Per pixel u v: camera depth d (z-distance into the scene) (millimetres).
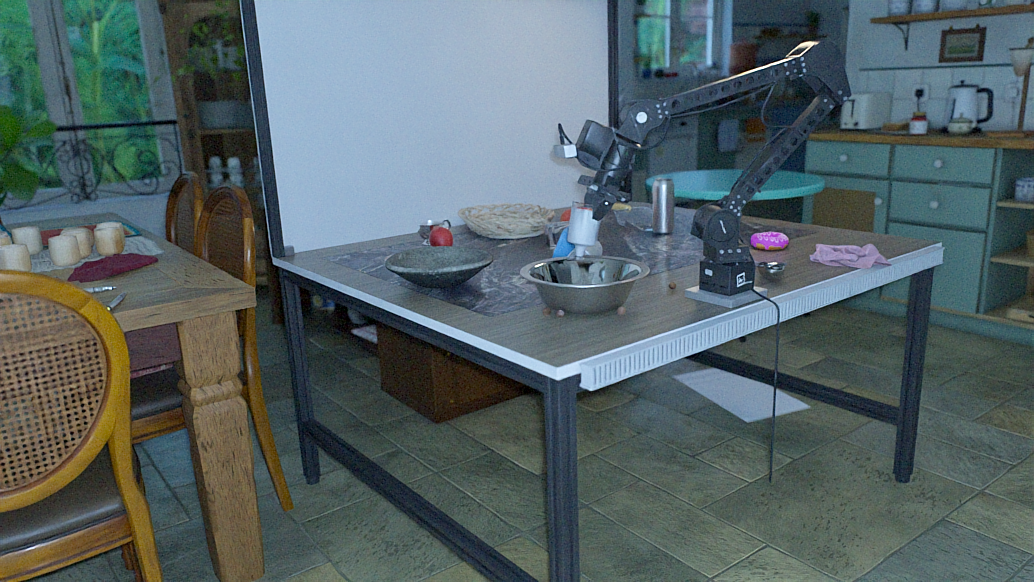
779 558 2052
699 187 3657
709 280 1729
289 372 3520
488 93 2725
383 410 3073
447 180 2686
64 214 4628
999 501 2278
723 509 2290
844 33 8299
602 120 3082
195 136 4623
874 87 4271
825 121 8345
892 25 4142
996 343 3552
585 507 2332
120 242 2244
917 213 3730
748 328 1652
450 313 1709
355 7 2369
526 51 2793
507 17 2716
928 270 2217
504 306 1744
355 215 2496
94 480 1612
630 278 1627
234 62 4266
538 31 2809
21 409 1387
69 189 4648
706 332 1564
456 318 1672
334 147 2410
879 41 4212
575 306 1636
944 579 1944
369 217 2528
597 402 3073
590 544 2144
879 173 3841
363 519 2309
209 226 2444
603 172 1623
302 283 2229
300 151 2345
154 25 4842
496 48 2711
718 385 3192
